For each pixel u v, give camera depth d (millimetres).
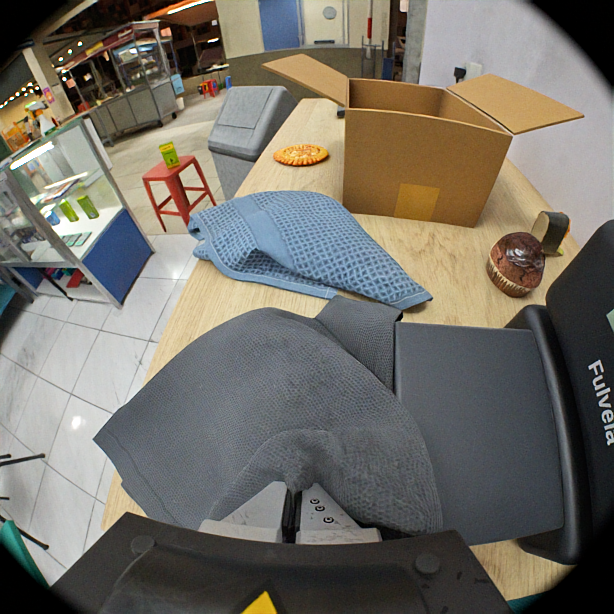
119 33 2191
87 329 1220
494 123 198
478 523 80
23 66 2114
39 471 740
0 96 2445
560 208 294
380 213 296
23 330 1262
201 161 2351
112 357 1105
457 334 141
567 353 103
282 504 78
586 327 89
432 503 71
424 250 261
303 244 234
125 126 3689
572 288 102
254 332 174
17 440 816
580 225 252
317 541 56
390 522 64
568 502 72
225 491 137
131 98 3219
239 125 835
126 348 1131
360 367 142
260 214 262
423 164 231
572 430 92
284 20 2962
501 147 188
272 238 237
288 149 421
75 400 969
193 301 245
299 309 230
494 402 114
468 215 267
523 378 118
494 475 92
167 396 177
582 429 81
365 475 81
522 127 168
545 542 72
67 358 1113
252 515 70
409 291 209
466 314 212
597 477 61
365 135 220
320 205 273
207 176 2101
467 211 263
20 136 5051
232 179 1038
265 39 3283
